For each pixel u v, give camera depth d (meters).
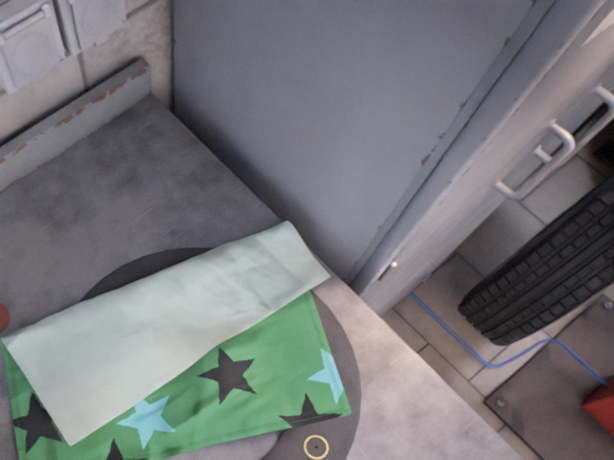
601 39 0.416
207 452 0.577
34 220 0.668
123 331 0.597
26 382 0.602
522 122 0.479
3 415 0.593
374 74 0.474
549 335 1.535
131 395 0.593
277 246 0.638
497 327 1.270
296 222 0.734
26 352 0.610
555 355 1.503
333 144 0.574
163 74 0.758
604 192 1.048
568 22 0.331
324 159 0.602
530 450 1.436
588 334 1.520
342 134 0.554
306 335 0.607
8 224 0.667
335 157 0.585
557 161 0.629
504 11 0.357
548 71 0.381
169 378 0.591
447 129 0.450
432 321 1.553
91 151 0.699
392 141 0.506
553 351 1.507
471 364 1.512
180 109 0.796
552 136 0.741
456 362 1.514
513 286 1.175
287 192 0.705
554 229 1.099
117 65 0.687
